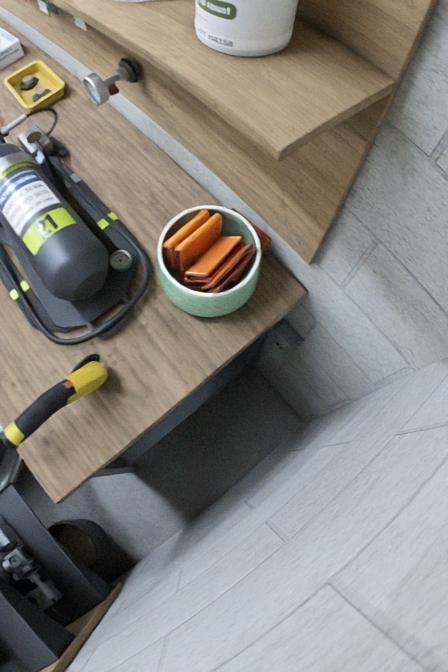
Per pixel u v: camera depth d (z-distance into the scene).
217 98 0.356
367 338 0.873
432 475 0.346
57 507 1.655
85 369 0.818
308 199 0.680
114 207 1.000
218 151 0.803
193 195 1.011
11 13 1.092
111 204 1.002
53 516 1.644
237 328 0.927
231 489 1.623
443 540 0.239
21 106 1.100
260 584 0.439
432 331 0.662
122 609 0.855
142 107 0.919
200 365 0.905
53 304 0.911
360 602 0.252
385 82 0.372
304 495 0.675
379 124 0.449
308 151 0.590
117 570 1.592
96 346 0.912
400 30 0.316
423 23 0.291
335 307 0.904
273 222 0.832
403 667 0.155
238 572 0.545
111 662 0.497
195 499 1.681
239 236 0.834
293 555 0.452
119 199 1.006
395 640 0.182
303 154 0.605
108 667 0.481
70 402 0.803
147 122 1.010
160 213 0.996
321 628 0.256
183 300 0.827
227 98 0.356
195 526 1.389
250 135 0.357
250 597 0.421
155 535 1.638
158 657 0.413
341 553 0.358
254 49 0.363
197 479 1.702
